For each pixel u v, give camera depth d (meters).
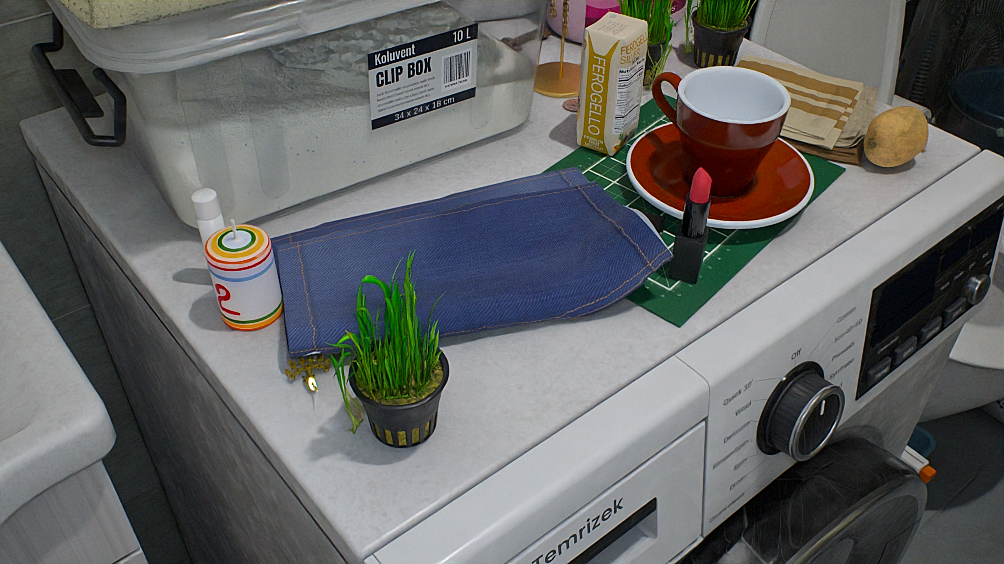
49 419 0.540
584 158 0.731
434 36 0.645
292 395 0.542
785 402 0.613
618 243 0.605
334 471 0.501
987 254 0.764
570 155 0.734
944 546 1.454
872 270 0.640
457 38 0.658
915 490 0.774
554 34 0.898
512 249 0.638
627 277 0.590
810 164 0.729
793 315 0.600
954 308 0.754
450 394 0.545
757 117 0.679
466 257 0.633
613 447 0.518
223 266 0.546
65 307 0.928
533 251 0.636
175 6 0.512
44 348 0.583
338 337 0.547
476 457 0.510
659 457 0.551
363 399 0.483
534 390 0.548
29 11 0.760
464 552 0.467
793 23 1.234
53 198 0.793
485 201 0.678
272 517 0.629
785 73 0.816
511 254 0.635
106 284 0.785
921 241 0.672
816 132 0.745
